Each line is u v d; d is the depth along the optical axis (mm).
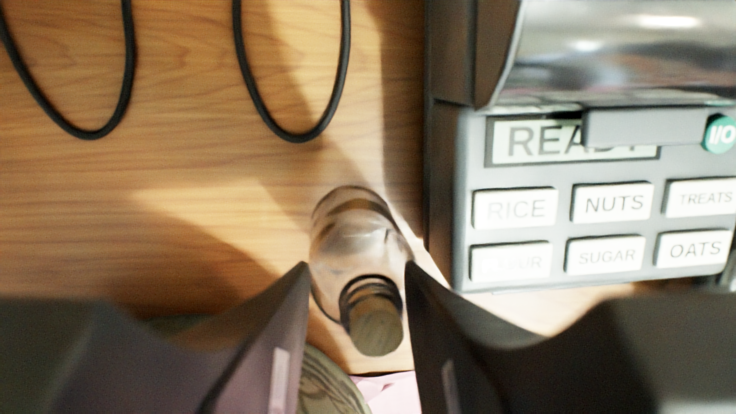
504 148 158
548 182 164
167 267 219
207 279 223
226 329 83
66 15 182
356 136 210
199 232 216
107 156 201
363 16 195
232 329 83
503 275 170
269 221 218
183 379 51
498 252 167
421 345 119
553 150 160
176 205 210
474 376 71
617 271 179
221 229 216
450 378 86
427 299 107
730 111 164
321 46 197
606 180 167
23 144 195
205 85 196
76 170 201
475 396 71
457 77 151
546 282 177
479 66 136
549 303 248
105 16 184
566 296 248
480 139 157
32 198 202
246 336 78
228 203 213
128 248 214
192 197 210
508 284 175
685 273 184
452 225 169
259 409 84
